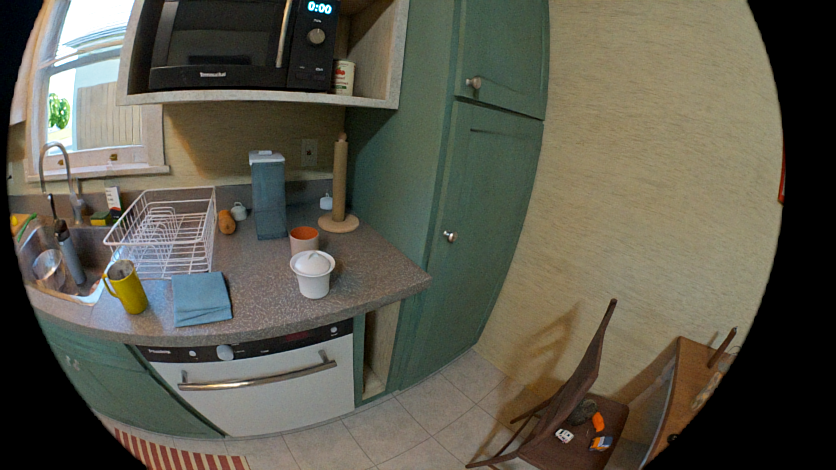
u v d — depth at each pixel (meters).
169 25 0.305
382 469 0.429
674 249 0.411
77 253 0.274
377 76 0.748
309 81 0.544
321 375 0.530
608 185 0.674
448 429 0.657
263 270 0.530
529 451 0.275
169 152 0.637
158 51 0.309
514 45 0.641
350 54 0.914
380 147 0.794
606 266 0.655
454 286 0.756
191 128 0.675
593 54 0.664
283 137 0.899
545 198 0.905
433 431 0.651
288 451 0.435
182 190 0.679
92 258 0.337
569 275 0.789
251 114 0.804
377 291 0.531
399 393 0.887
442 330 0.819
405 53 0.661
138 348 0.202
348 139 0.999
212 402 0.323
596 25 0.620
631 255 0.570
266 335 0.364
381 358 0.845
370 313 0.887
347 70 0.627
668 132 0.451
